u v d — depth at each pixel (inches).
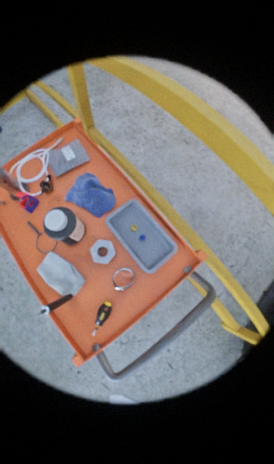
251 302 25.44
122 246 18.57
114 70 14.98
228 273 26.72
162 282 17.66
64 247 18.43
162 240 18.60
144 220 19.19
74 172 20.87
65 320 16.48
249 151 10.59
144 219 19.19
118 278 17.69
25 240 18.54
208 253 27.55
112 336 16.12
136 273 17.85
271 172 10.21
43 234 18.76
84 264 18.00
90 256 18.23
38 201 19.50
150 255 18.21
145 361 13.15
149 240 18.63
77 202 19.19
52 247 18.41
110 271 17.86
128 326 15.67
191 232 28.44
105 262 16.67
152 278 17.75
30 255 18.12
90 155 21.57
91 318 16.60
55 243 18.53
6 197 19.90
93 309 16.84
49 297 17.03
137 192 19.65
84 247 18.47
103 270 17.88
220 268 26.93
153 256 18.19
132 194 20.21
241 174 12.19
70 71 20.93
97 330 16.31
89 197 18.70
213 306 41.93
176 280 17.72
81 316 16.63
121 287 16.36
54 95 37.17
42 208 19.57
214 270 27.93
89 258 18.17
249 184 12.11
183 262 18.23
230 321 38.42
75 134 22.50
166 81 12.37
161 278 17.76
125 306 16.98
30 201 18.09
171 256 17.21
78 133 22.55
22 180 20.29
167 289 17.41
